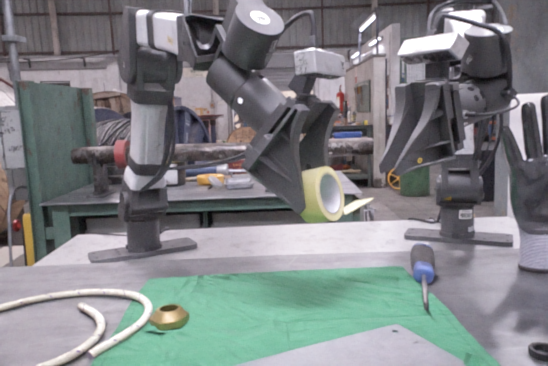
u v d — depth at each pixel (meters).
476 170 0.988
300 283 0.709
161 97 0.893
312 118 0.631
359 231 1.148
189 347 0.532
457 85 0.642
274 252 1.003
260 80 0.618
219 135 15.391
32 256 1.740
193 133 4.224
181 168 0.948
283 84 15.245
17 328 0.606
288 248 1.028
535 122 0.712
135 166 0.942
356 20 15.349
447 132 0.655
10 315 0.646
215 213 1.740
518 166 0.718
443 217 1.045
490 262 0.783
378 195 6.300
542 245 0.726
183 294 0.684
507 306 0.616
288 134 0.574
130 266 0.825
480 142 0.939
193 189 1.819
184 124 4.031
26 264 1.748
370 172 6.879
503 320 0.578
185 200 1.652
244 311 0.618
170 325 0.573
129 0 15.216
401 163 0.647
